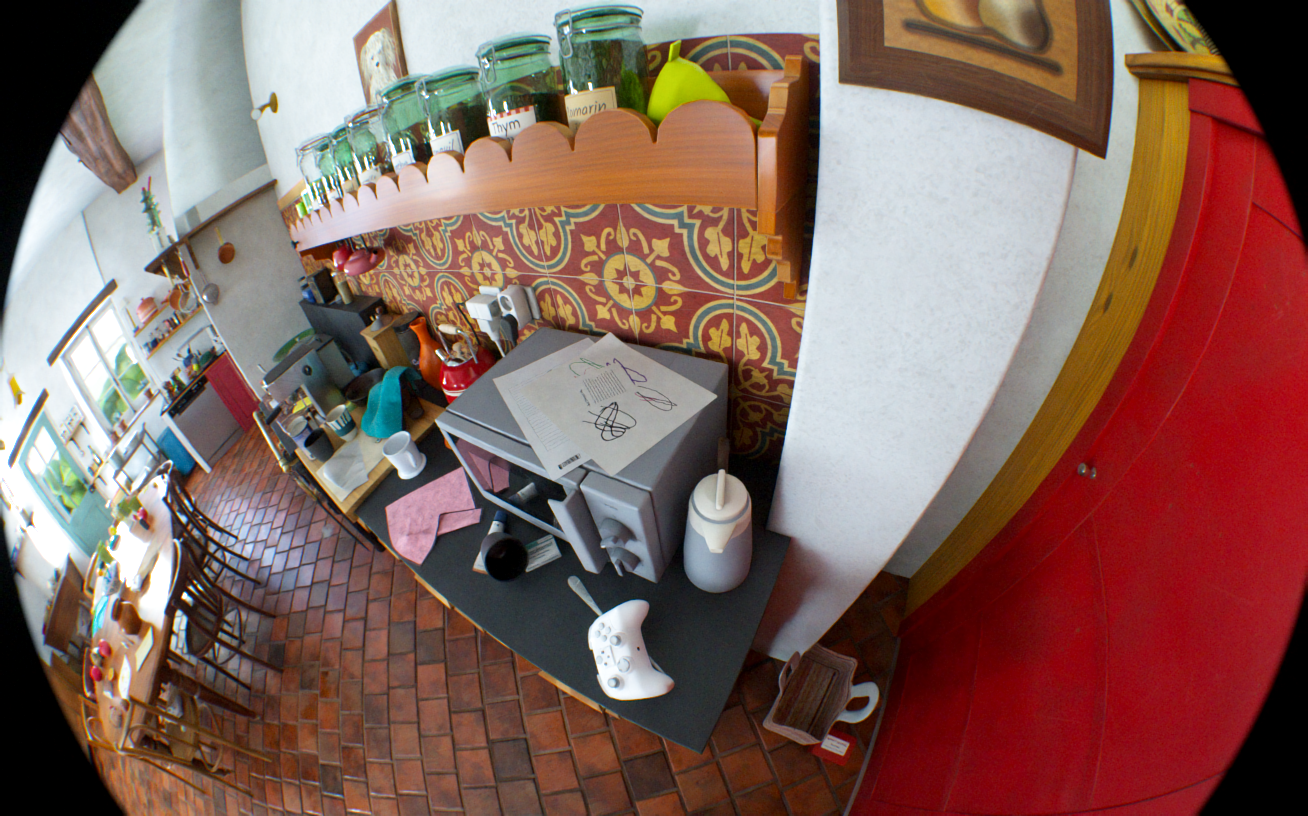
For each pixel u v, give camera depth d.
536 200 0.419
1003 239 0.249
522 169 0.395
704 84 0.294
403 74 0.525
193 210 0.750
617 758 1.049
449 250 0.849
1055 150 0.168
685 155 0.314
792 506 0.642
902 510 0.526
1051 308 0.579
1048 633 0.442
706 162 0.311
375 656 1.296
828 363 0.437
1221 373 0.137
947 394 0.379
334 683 1.163
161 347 1.896
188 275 0.812
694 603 0.626
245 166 0.918
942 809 0.420
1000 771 0.349
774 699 1.161
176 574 0.705
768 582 0.638
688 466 0.614
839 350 0.419
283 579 1.547
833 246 0.346
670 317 0.698
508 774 0.987
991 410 0.813
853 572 0.689
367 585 1.566
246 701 0.943
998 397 0.782
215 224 0.911
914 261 0.313
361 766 0.901
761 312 0.606
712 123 0.283
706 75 0.297
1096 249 0.436
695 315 0.670
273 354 1.443
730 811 0.875
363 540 1.771
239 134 0.799
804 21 0.296
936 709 0.722
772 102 0.279
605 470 0.527
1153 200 0.236
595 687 0.530
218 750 0.635
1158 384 0.288
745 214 0.509
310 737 0.931
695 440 0.611
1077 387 0.554
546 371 0.711
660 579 0.664
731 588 0.629
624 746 1.081
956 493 1.032
